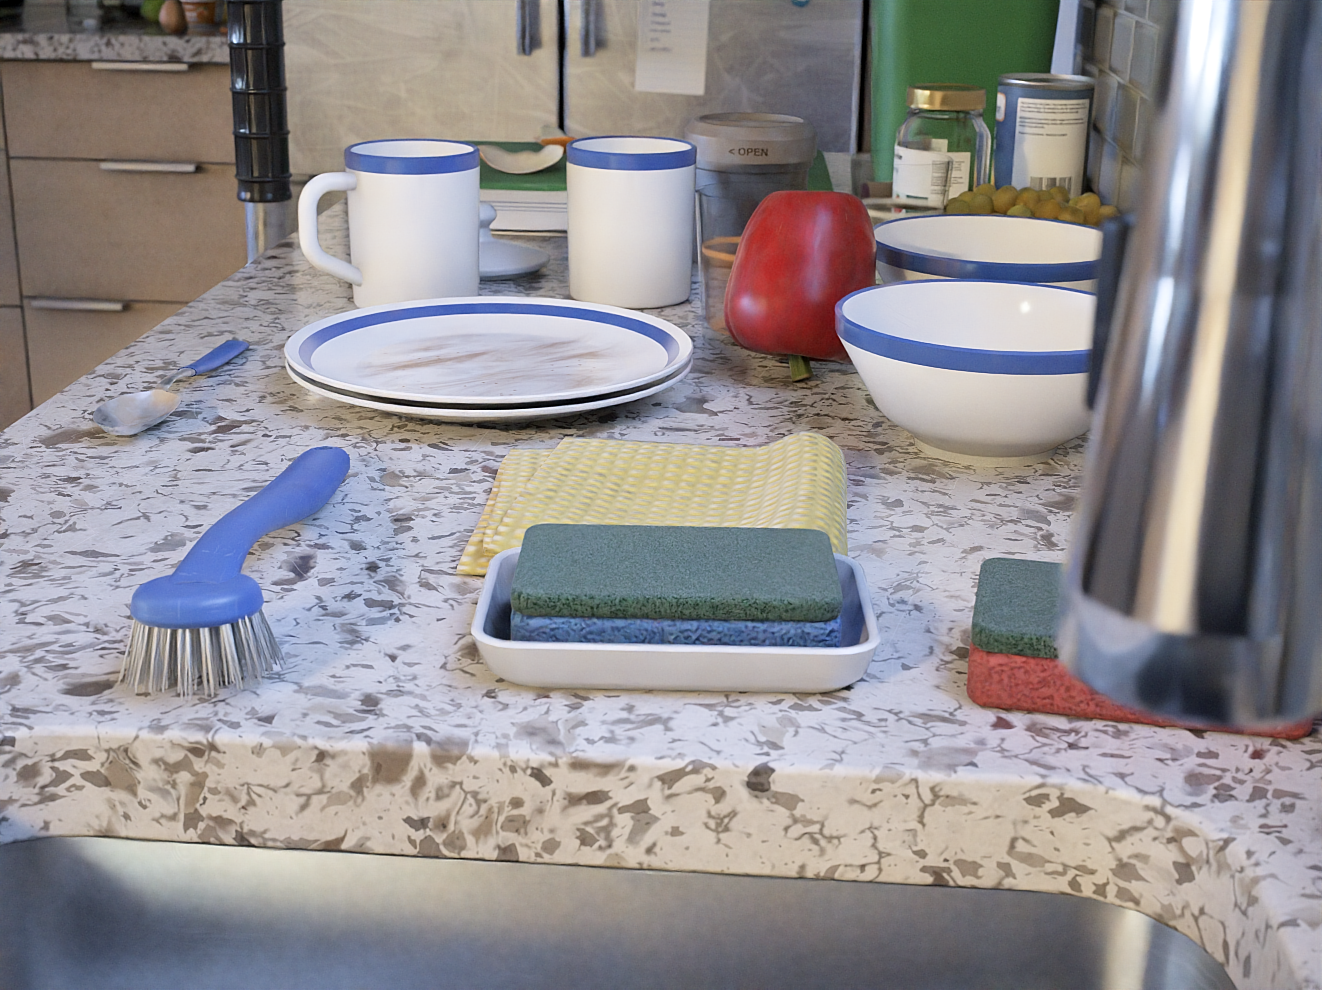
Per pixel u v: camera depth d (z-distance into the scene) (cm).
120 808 56.8
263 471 80.2
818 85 269.0
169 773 56.2
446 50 271.7
